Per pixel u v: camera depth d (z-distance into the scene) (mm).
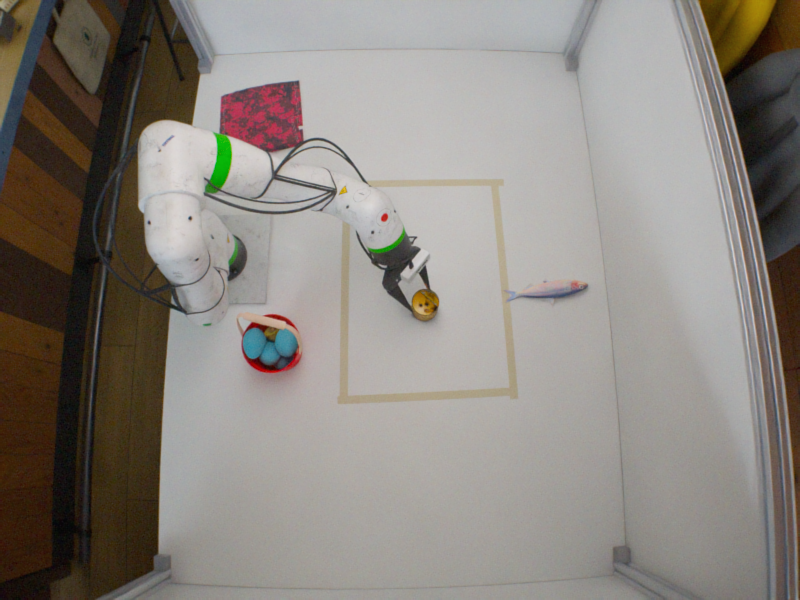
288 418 1448
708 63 932
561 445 1448
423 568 1360
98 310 2081
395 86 1714
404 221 1597
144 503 2107
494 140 1673
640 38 1246
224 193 1060
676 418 1137
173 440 1424
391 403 1466
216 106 1683
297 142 1633
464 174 1640
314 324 1514
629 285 1396
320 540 1371
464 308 1536
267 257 1550
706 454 1005
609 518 1400
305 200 1113
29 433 1834
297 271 1551
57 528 1937
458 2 1545
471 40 1714
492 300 1544
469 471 1426
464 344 1511
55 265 2052
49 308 2008
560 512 1403
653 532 1222
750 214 852
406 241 1280
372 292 1541
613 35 1413
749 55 1252
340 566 1356
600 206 1594
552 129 1690
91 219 2325
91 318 2295
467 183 1633
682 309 1115
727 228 875
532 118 1698
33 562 1762
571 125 1696
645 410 1297
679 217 1118
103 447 2158
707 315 1014
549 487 1419
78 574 2018
